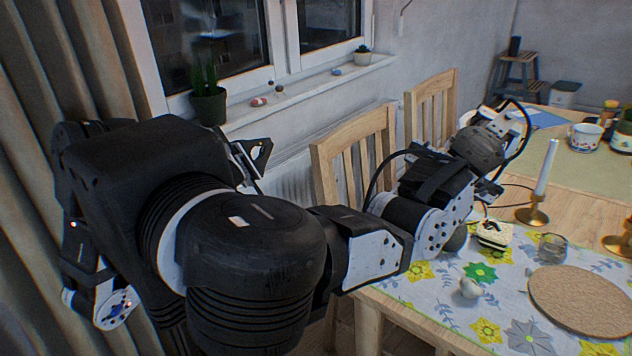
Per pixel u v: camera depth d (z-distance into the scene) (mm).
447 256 911
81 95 781
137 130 369
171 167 327
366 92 2019
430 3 2248
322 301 323
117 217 305
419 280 851
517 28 3542
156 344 1149
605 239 928
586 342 699
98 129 450
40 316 912
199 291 257
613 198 1075
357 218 347
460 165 449
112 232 315
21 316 836
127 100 838
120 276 559
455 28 2623
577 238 943
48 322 945
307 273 254
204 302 257
